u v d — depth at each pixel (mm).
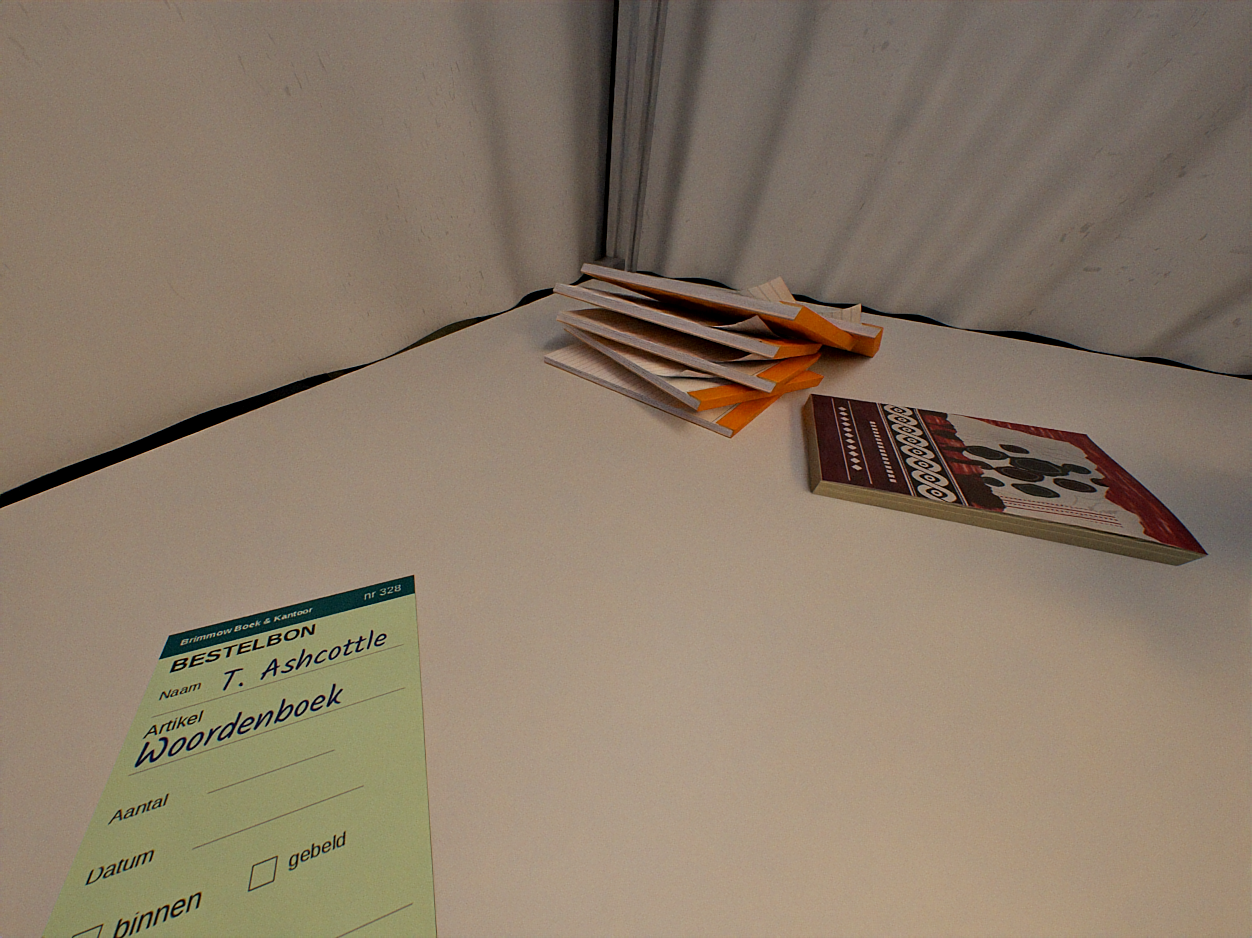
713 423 320
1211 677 184
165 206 251
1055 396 388
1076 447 295
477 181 404
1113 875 133
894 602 210
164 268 265
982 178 430
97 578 208
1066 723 168
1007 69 382
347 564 219
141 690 168
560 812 142
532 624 195
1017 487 256
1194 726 168
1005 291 479
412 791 144
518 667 179
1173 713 172
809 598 210
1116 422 354
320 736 157
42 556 217
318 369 378
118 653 179
